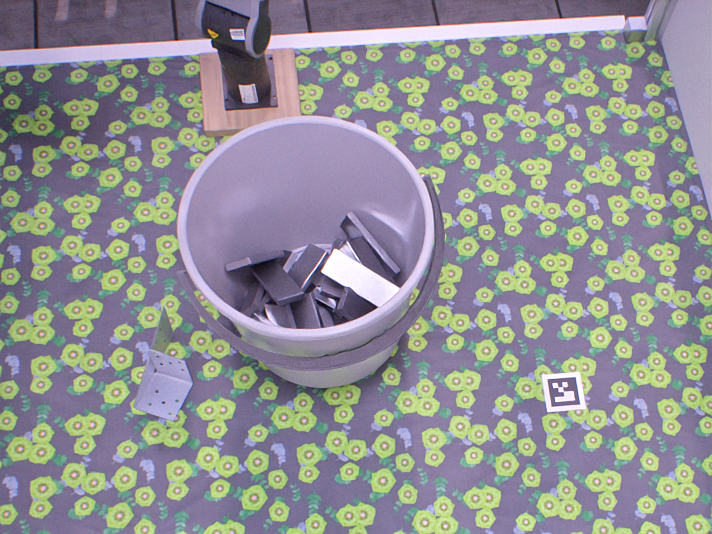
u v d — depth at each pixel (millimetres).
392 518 1033
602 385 1118
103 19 2165
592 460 1082
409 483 1050
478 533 1037
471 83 1262
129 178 1155
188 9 2200
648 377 1128
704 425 1113
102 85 1200
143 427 1042
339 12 2243
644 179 1233
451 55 1275
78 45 2132
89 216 1130
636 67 1301
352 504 1034
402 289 867
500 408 1094
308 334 840
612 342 1140
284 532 1015
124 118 1186
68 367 1058
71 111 1182
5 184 1135
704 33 1173
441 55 1274
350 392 1082
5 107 1174
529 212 1196
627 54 1308
